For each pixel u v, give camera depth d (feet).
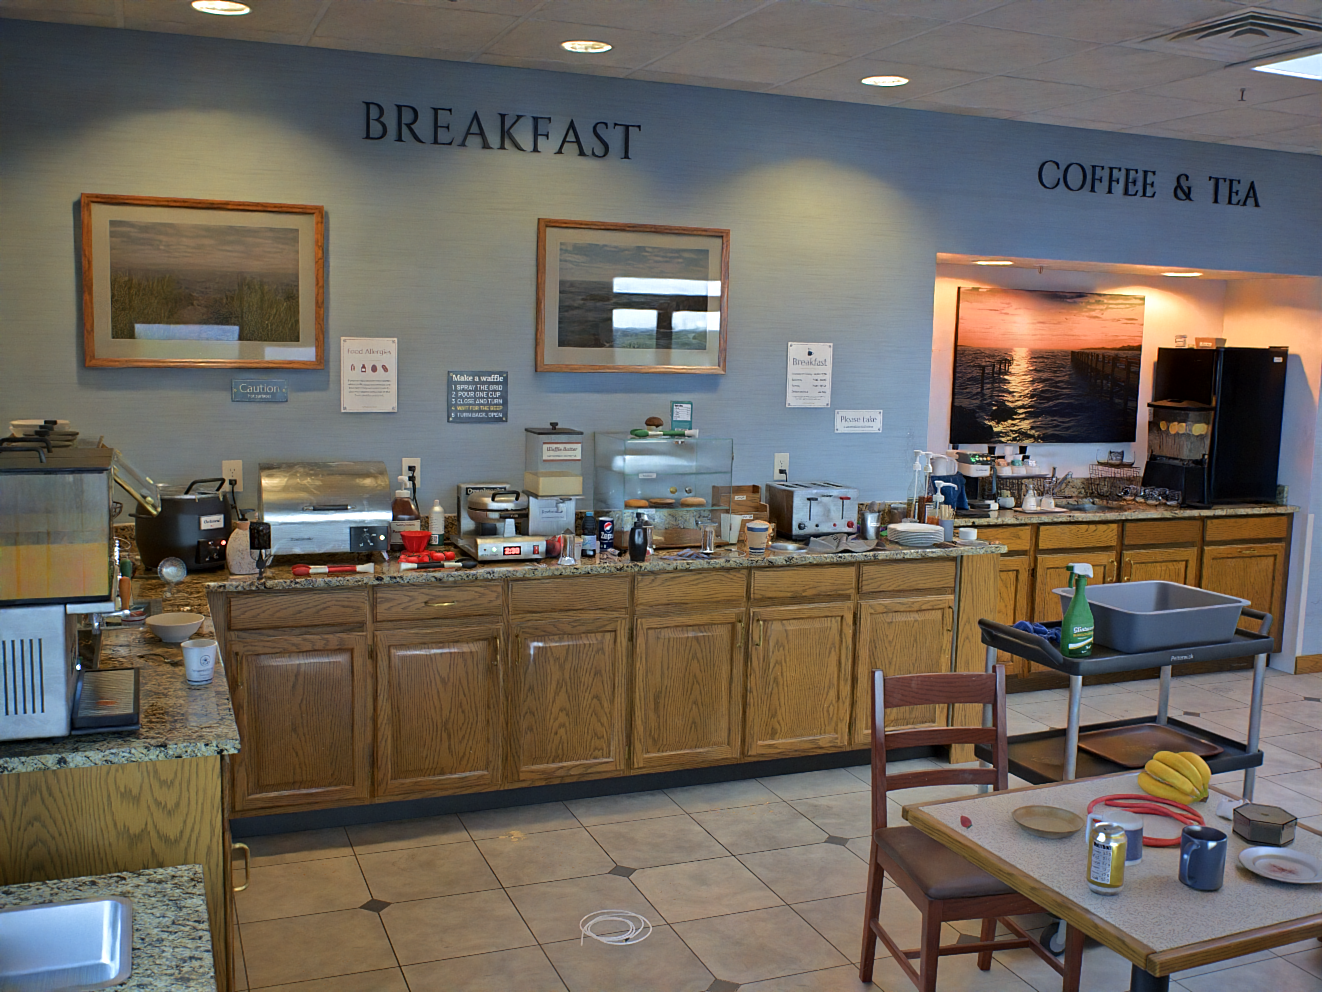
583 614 15.326
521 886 13.345
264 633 13.945
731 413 17.935
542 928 12.420
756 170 17.620
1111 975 11.753
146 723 8.805
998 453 22.521
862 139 18.175
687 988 11.354
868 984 11.502
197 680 9.753
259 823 14.421
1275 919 7.450
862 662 16.821
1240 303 23.707
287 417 15.682
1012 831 8.723
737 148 17.474
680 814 15.466
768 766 16.839
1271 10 12.275
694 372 17.529
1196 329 23.878
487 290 16.421
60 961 7.289
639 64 15.783
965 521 19.867
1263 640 12.566
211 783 8.521
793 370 18.202
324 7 13.318
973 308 21.802
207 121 14.917
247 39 14.853
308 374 15.713
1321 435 22.289
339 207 15.604
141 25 14.220
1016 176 19.229
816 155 17.935
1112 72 15.389
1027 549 20.466
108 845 8.319
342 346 15.811
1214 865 7.798
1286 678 22.473
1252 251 21.170
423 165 15.920
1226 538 22.056
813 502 17.244
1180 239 20.562
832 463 18.644
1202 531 21.908
